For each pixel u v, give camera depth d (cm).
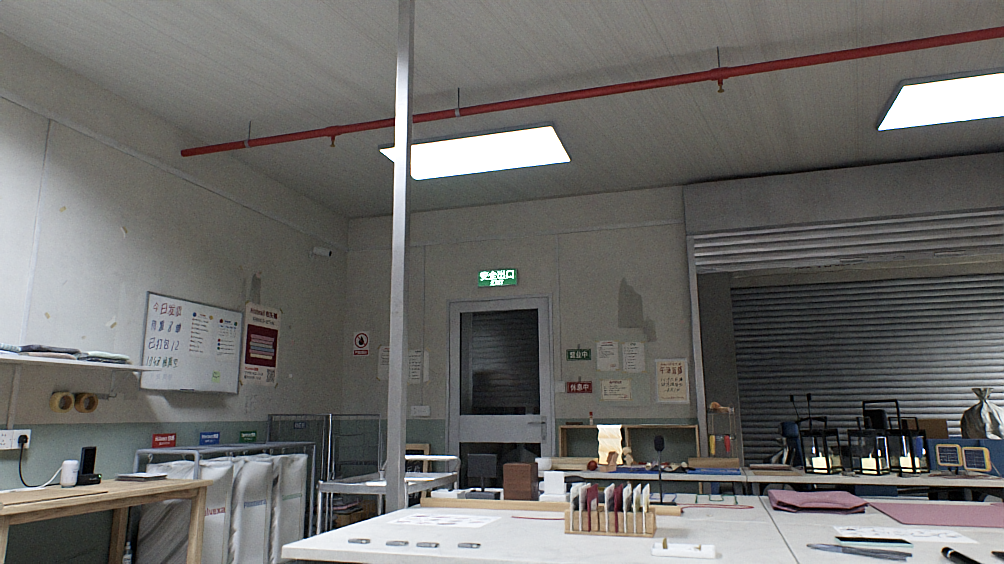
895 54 346.1
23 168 327.4
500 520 203.8
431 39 329.7
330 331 586.4
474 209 593.0
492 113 410.7
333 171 506.1
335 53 341.8
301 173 509.9
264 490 421.5
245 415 471.7
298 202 552.4
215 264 452.8
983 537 171.1
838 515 209.6
